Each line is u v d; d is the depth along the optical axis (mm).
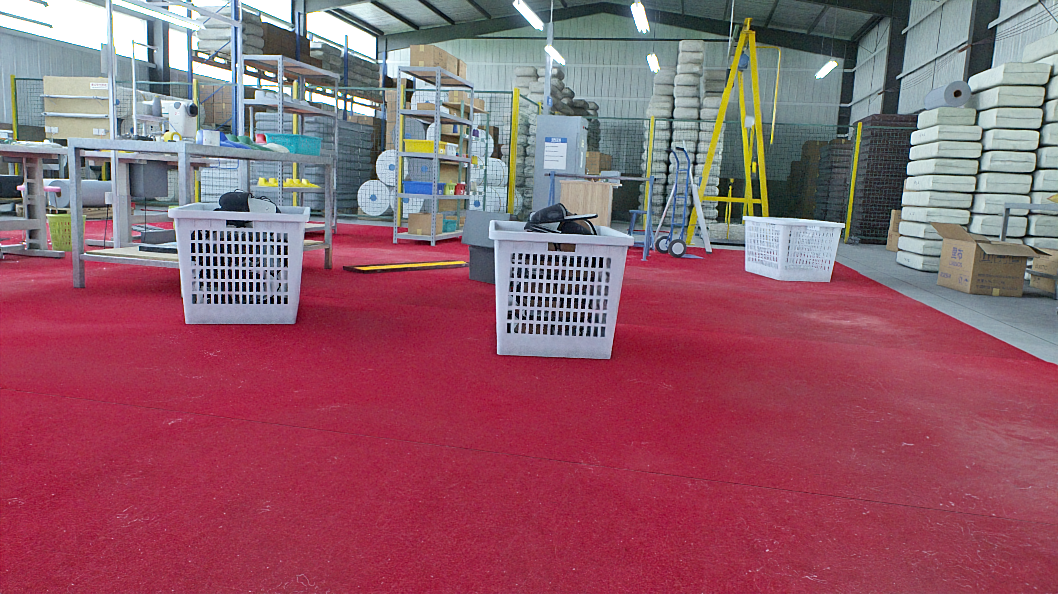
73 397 2147
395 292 4432
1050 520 1652
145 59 14455
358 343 3032
